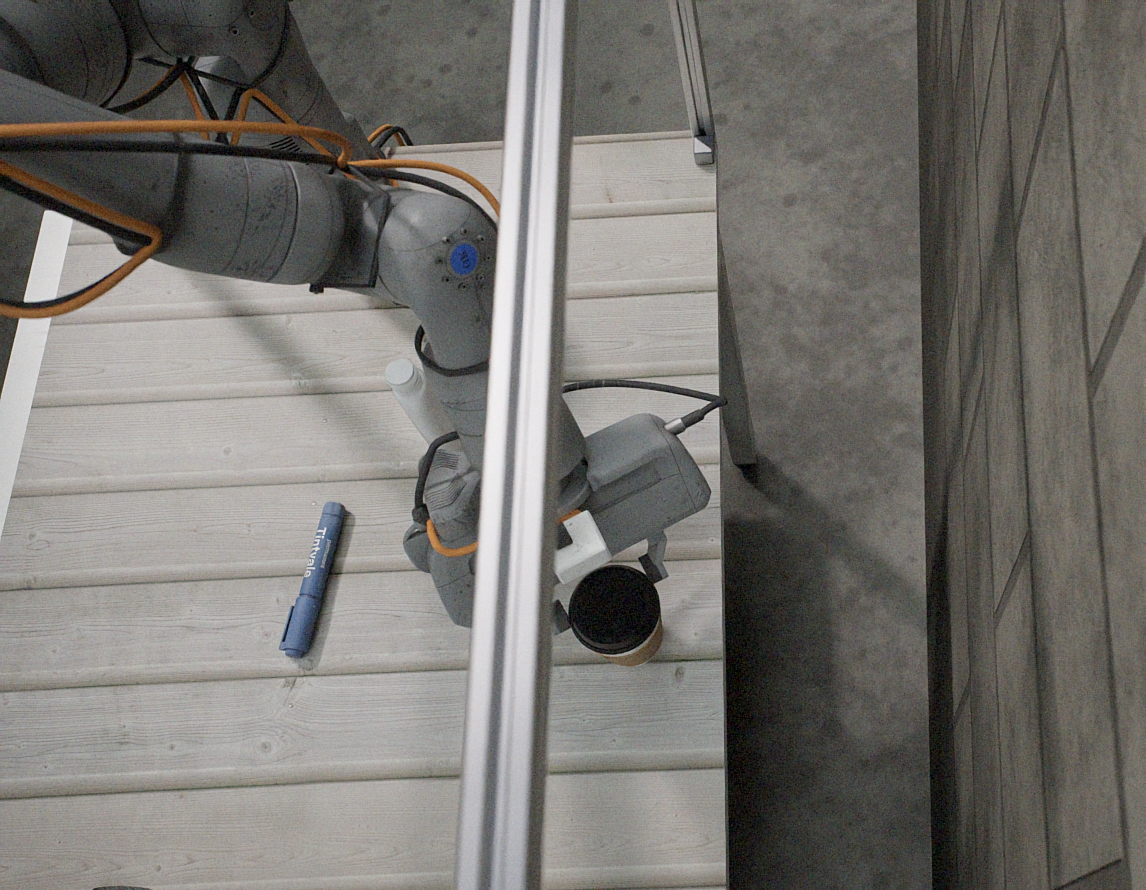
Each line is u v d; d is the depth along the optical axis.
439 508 0.822
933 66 1.725
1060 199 0.660
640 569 1.037
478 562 0.385
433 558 0.859
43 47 0.703
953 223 1.356
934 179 1.679
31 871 0.970
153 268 1.179
